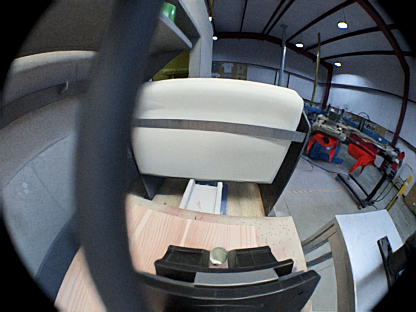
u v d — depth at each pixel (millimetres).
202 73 1501
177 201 406
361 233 95
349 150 1511
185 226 173
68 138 160
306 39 3383
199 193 288
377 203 827
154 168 290
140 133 250
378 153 760
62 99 110
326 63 4334
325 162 2365
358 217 134
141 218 172
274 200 320
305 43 3805
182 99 217
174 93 213
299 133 208
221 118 224
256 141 234
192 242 150
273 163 266
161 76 2210
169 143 251
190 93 210
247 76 6964
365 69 1795
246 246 146
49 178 97
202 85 205
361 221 120
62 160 143
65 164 153
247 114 215
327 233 168
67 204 143
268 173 286
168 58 343
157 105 229
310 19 1802
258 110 208
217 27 4338
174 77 2213
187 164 275
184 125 232
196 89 206
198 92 207
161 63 354
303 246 239
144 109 235
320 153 2347
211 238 158
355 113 3367
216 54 6391
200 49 1139
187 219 186
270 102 196
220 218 193
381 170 1687
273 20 3022
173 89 211
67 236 106
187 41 277
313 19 1700
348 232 116
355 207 1017
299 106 187
